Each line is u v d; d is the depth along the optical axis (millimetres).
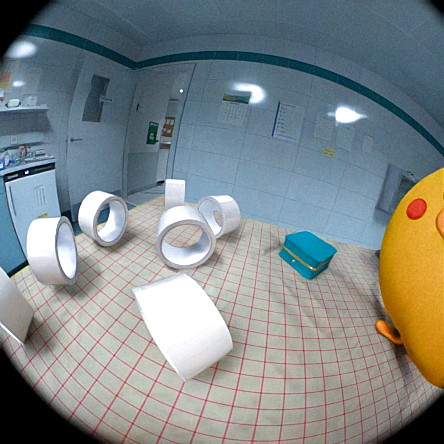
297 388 81
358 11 354
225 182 1821
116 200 228
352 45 839
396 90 1040
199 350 73
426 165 1195
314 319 181
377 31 448
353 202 1612
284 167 1661
